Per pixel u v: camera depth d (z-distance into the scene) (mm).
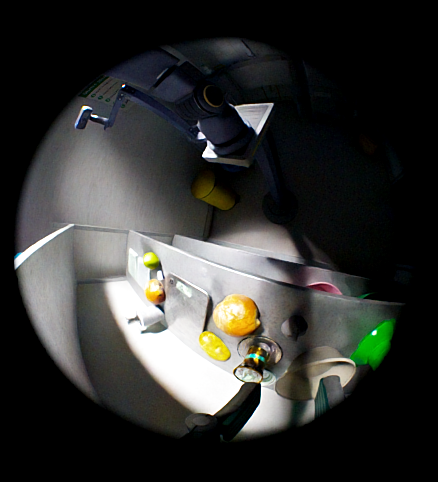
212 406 107
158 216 909
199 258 316
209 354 215
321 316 146
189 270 329
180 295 322
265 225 1145
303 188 930
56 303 80
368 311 80
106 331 244
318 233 857
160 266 414
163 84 70
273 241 1095
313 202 881
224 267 272
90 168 377
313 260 872
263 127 212
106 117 284
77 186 341
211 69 514
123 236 690
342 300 127
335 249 754
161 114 230
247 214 1254
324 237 822
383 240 402
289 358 160
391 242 318
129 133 491
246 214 1260
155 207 869
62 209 286
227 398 137
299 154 919
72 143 188
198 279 310
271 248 1103
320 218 846
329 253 787
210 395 145
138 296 557
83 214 421
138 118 478
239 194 1312
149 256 376
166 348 298
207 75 599
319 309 152
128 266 649
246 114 228
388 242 351
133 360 193
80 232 420
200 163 1154
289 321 160
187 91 98
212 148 259
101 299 391
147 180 751
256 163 1201
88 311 271
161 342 319
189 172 1068
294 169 968
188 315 304
